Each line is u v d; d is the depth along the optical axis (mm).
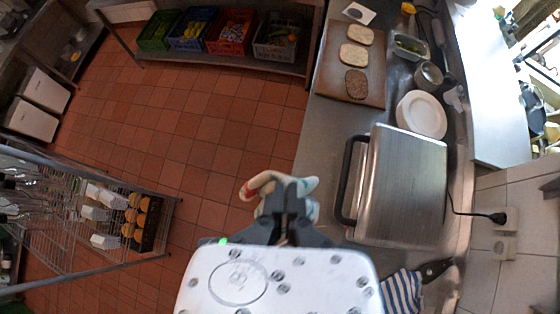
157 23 1675
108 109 1736
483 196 561
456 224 635
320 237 143
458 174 678
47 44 1530
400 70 778
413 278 578
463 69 588
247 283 94
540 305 255
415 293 571
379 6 877
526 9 832
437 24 800
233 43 1448
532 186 369
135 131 1675
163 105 1730
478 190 595
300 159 690
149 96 1756
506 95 565
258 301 85
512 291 340
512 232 404
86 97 1783
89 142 1656
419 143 557
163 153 1628
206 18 1699
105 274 1373
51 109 1518
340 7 862
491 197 522
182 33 1645
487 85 570
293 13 1517
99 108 1743
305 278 99
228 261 106
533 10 816
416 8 891
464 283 526
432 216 509
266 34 1649
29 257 1345
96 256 1405
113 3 963
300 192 292
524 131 531
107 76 1838
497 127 531
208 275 97
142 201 1296
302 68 1576
